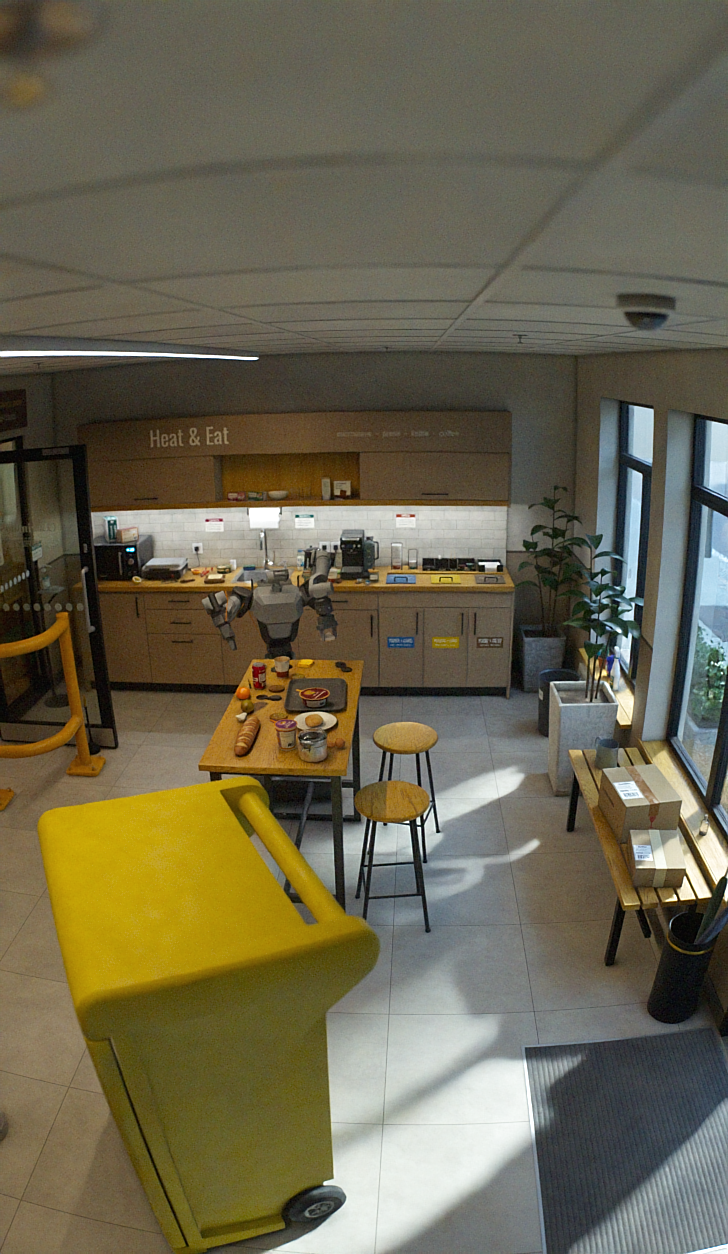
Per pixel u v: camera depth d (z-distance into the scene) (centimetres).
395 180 56.3
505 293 144.7
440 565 618.3
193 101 35.3
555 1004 290.8
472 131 42.5
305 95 35.8
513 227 75.4
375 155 48.8
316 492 620.7
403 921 351.7
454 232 79.9
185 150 44.8
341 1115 238.6
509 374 585.1
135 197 56.5
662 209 60.0
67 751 518.2
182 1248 170.6
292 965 155.5
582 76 31.3
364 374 592.0
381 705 594.9
